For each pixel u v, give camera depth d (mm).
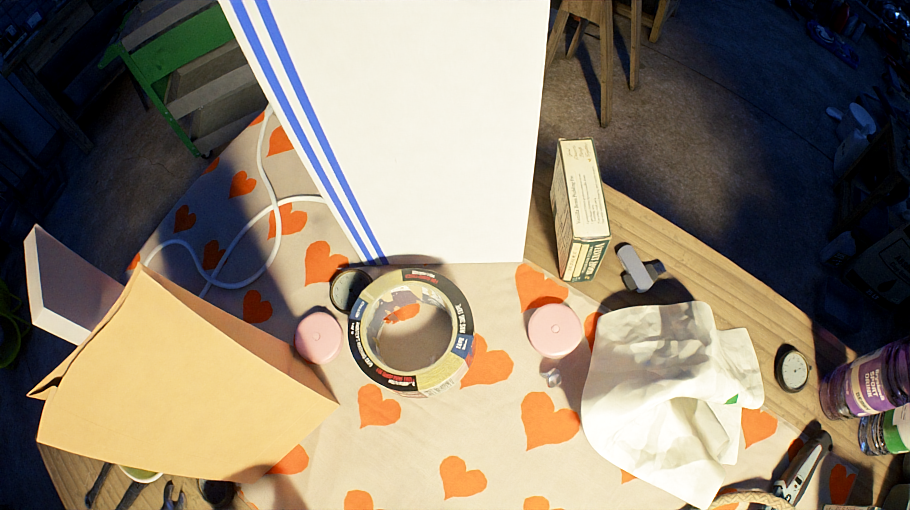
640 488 329
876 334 1162
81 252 1495
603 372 346
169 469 229
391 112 239
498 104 236
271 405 295
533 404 371
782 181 1485
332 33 184
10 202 1498
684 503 318
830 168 1517
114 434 176
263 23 172
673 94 1697
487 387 379
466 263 433
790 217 1409
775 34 1993
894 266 1008
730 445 333
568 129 1608
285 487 339
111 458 176
